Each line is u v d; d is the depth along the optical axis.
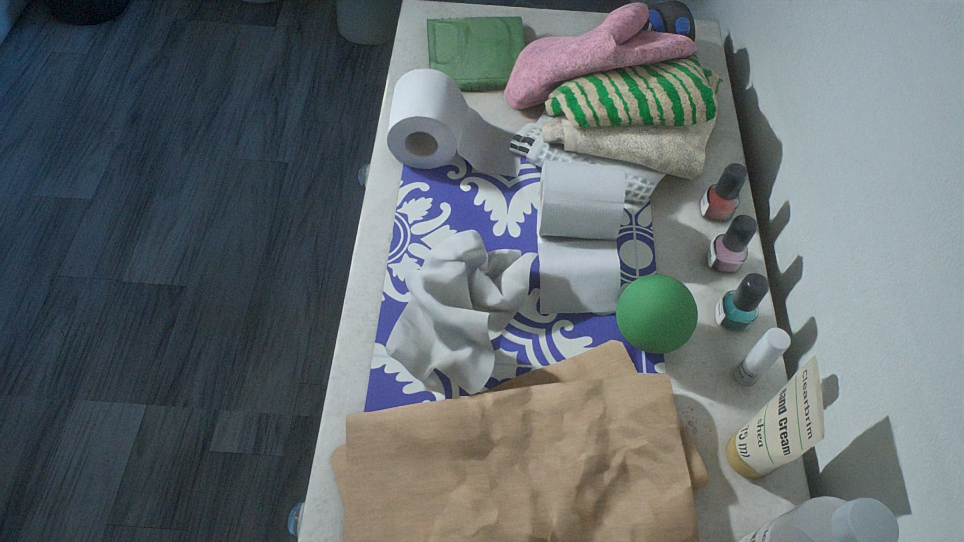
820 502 0.403
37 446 1.376
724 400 0.570
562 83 0.697
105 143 1.806
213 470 1.363
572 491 0.503
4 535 1.285
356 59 2.014
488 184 0.680
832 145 0.570
